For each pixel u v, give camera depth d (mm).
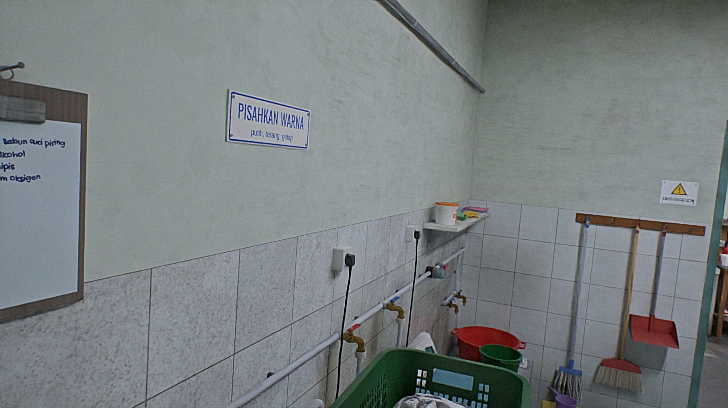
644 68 3083
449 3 2503
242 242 1091
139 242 825
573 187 3281
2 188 604
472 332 3464
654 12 3048
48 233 663
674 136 3036
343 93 1483
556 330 3367
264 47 1092
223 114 988
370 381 1092
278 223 1221
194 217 942
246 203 1090
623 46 3124
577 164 3265
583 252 3221
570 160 3281
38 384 687
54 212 668
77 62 691
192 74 898
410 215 2254
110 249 774
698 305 3026
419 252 2463
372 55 1657
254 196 1115
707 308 3001
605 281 3230
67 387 729
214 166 980
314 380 1501
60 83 672
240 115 1032
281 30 1146
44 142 647
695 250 3019
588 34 3202
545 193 3354
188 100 896
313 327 1458
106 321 781
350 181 1597
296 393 1402
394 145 1954
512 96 3412
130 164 792
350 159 1579
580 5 3213
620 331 3208
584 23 3209
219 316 1043
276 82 1149
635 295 3163
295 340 1364
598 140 3207
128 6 758
